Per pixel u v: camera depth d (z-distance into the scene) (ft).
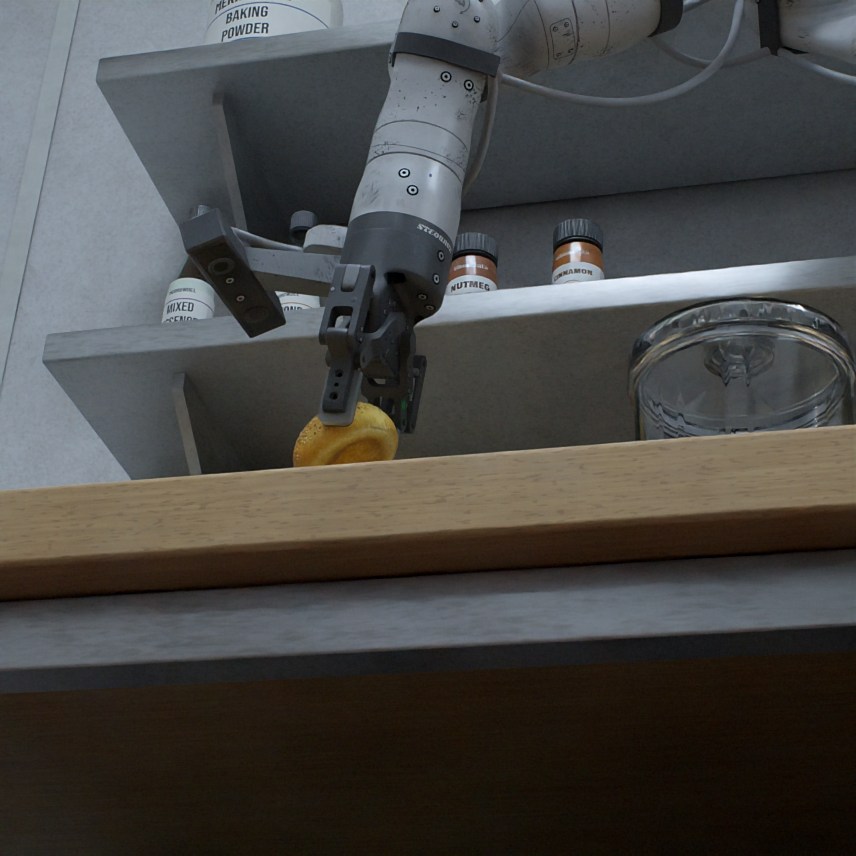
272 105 5.734
